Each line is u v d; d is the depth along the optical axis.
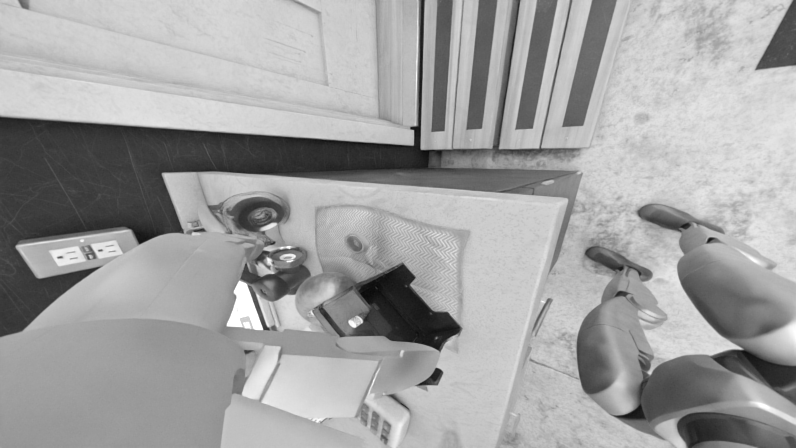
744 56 0.623
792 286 0.300
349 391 0.091
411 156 1.054
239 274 0.108
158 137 0.471
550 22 0.738
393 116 1.021
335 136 0.732
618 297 0.631
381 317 0.234
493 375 0.241
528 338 0.231
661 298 0.874
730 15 0.615
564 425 1.265
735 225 0.722
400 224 0.243
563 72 0.759
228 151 0.560
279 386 0.082
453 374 0.273
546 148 0.849
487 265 0.206
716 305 0.325
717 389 0.268
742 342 0.285
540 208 0.169
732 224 0.725
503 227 0.188
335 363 0.089
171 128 0.471
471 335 0.240
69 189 0.409
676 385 0.302
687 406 0.280
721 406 0.259
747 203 0.696
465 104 0.865
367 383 0.093
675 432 0.290
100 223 0.444
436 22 0.832
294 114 0.628
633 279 0.759
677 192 0.767
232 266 0.098
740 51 0.624
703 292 0.352
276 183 0.352
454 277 0.227
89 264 0.415
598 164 0.853
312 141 0.704
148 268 0.077
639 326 0.527
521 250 0.186
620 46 0.735
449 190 0.231
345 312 0.190
